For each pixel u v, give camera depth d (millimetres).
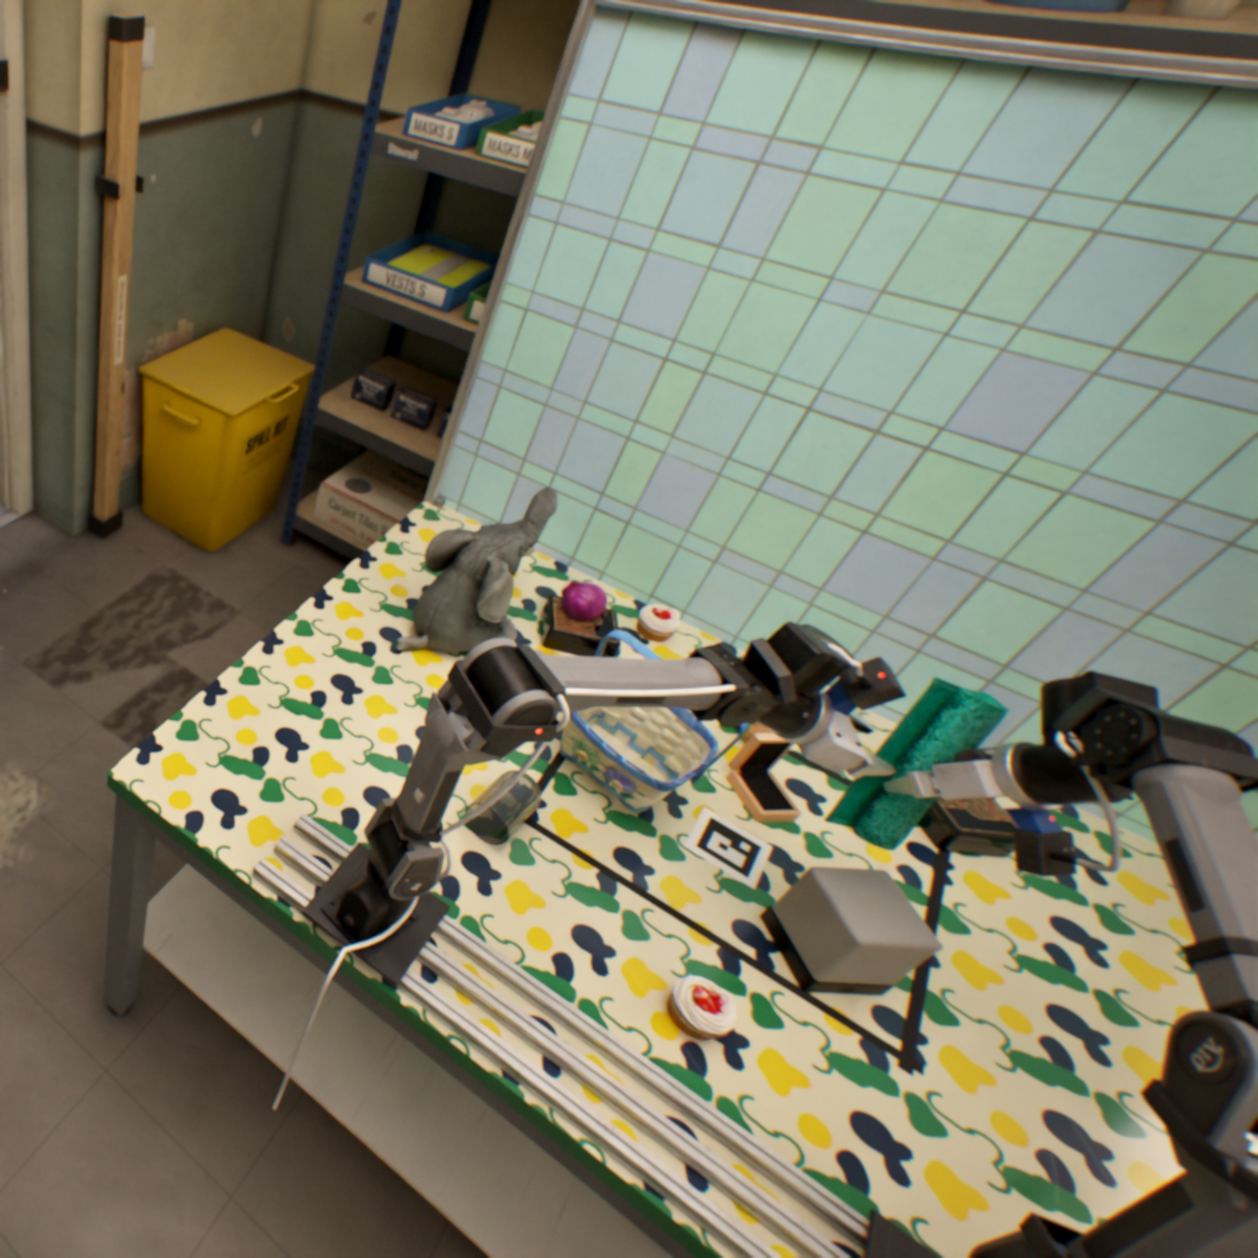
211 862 1214
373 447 2558
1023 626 1316
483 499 1808
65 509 2882
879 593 1414
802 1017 1091
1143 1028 1122
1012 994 1138
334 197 2808
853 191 1218
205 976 1595
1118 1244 710
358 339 2984
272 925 1203
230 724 1381
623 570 1678
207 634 2610
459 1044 1035
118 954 1604
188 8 2209
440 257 2460
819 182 1237
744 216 1309
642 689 891
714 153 1299
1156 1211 691
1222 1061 657
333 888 1149
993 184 1133
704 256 1364
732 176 1297
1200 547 1166
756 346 1372
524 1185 1381
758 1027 1077
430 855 988
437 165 2078
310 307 3052
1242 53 1302
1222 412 1102
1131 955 1196
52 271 2418
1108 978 1168
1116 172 1069
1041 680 1332
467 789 1318
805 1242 898
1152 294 1093
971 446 1259
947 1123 1015
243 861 1200
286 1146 1606
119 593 2719
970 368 1223
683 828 1291
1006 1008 1123
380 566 1706
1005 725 1387
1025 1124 1023
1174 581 1195
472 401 1727
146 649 2545
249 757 1335
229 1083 1680
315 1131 1628
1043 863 902
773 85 1223
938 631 1386
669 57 1283
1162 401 1127
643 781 1228
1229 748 783
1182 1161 681
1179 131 1029
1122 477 1179
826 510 1410
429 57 2434
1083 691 886
